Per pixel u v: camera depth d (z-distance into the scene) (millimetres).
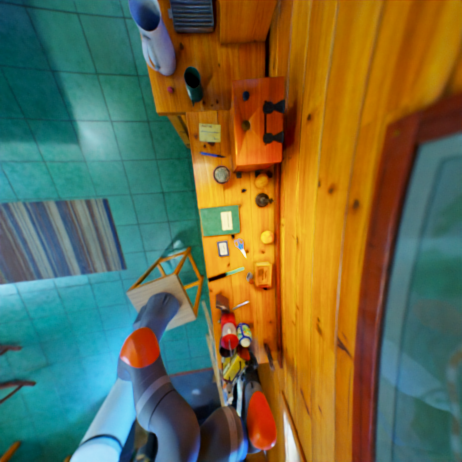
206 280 1928
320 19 492
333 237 479
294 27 624
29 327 1901
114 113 1469
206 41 823
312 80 530
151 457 2199
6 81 1396
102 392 2189
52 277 1779
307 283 654
